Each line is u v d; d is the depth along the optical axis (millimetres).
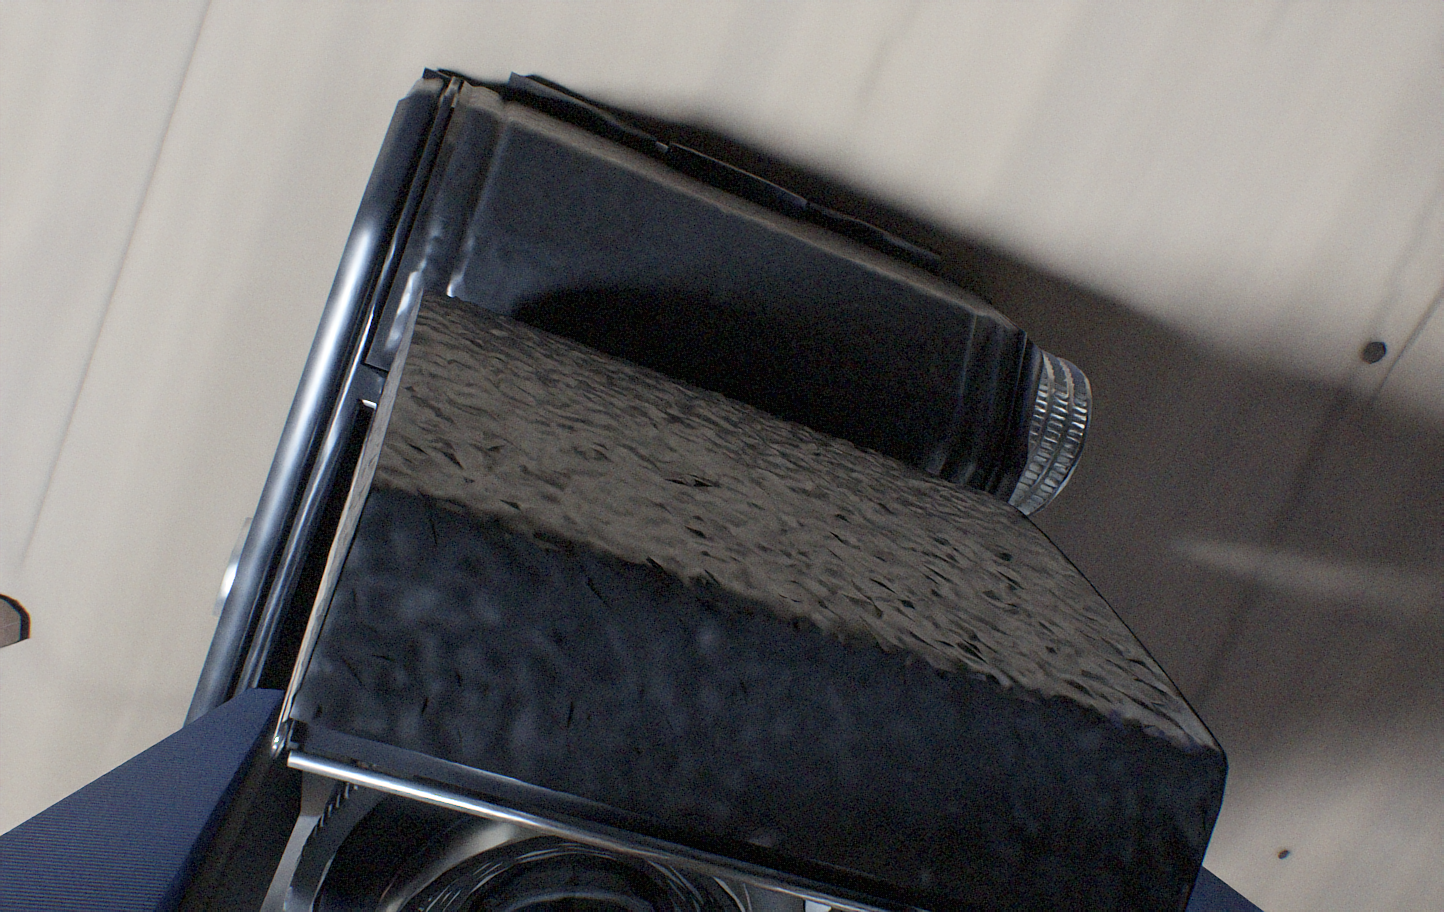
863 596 88
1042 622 98
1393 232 174
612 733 78
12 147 146
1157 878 88
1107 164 165
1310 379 180
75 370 156
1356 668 199
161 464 162
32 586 165
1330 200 171
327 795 126
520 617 76
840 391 137
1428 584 195
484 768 76
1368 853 213
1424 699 203
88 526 163
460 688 75
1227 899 101
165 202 151
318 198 153
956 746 84
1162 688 96
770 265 137
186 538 165
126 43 144
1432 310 179
